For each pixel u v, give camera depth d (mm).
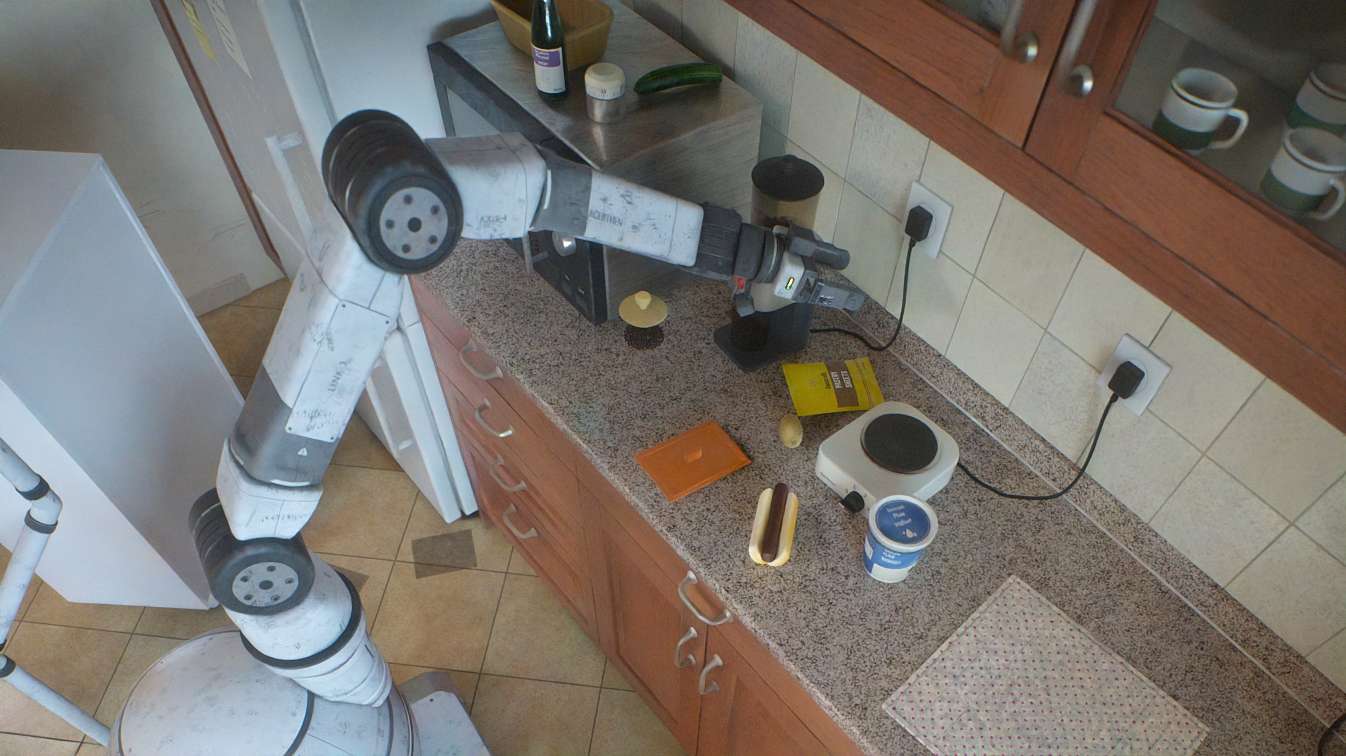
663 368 1373
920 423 1257
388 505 2344
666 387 1354
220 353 2573
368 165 726
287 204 1689
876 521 1136
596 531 1570
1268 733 1135
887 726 1109
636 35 1322
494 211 824
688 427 1319
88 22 1955
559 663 2152
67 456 1593
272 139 1327
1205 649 1189
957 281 1241
